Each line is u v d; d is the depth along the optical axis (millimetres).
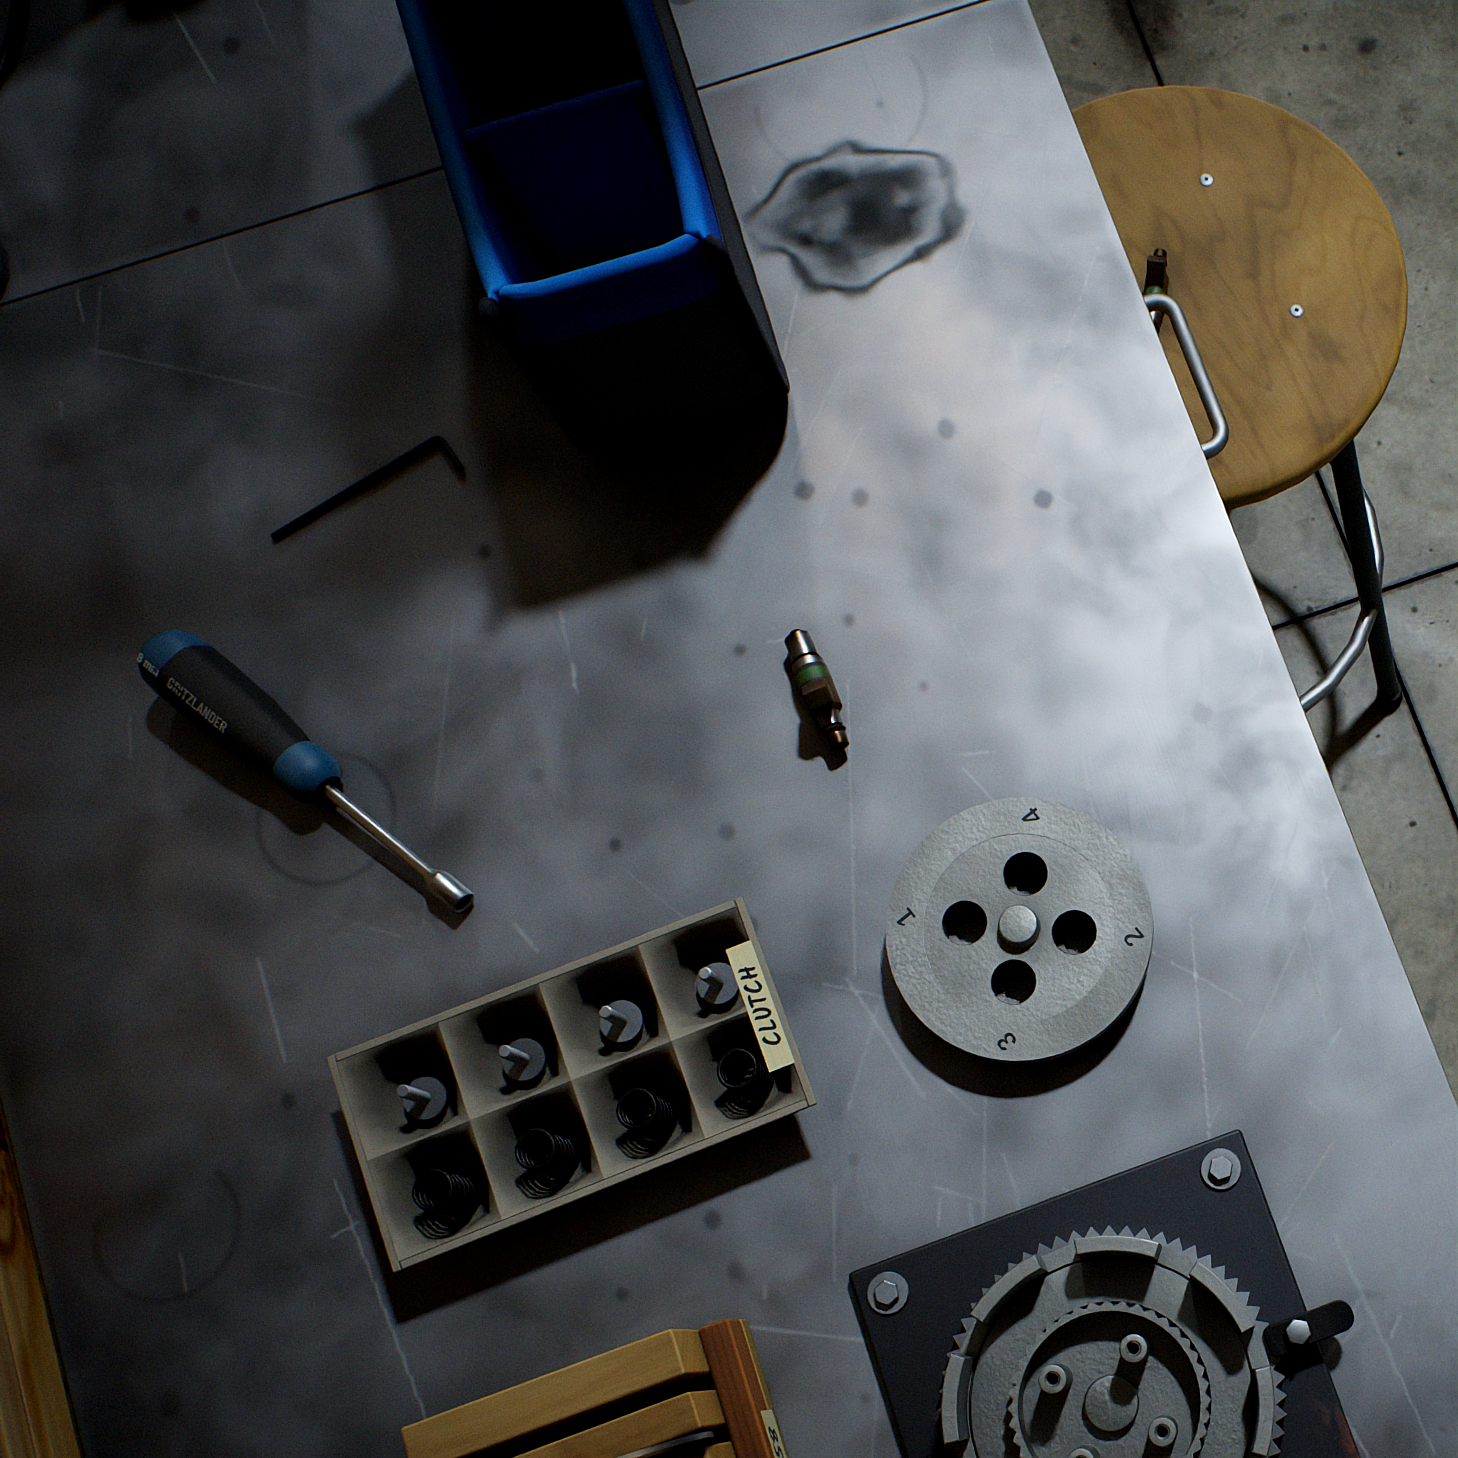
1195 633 790
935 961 739
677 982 744
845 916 763
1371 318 1132
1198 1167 736
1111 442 807
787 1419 721
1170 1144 746
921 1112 747
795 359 813
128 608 784
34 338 808
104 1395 719
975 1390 702
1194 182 1150
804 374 811
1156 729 781
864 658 785
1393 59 1878
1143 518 801
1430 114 1866
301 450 800
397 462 796
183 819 766
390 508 795
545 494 798
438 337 812
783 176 830
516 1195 715
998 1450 697
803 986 756
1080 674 786
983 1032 733
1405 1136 748
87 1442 715
